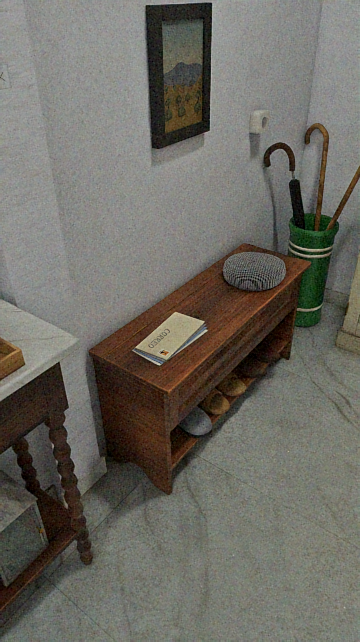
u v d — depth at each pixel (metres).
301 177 2.270
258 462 1.651
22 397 0.904
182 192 1.548
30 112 0.956
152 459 1.500
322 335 2.253
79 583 1.321
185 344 1.414
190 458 1.670
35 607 1.271
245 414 1.839
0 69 0.878
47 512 1.303
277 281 1.680
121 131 1.242
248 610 1.257
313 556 1.374
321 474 1.606
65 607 1.270
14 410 0.899
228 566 1.354
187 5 1.246
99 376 1.460
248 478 1.597
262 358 1.933
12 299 1.091
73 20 1.022
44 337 0.920
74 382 1.348
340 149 2.101
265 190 2.023
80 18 1.034
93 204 1.248
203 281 1.730
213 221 1.764
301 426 1.784
